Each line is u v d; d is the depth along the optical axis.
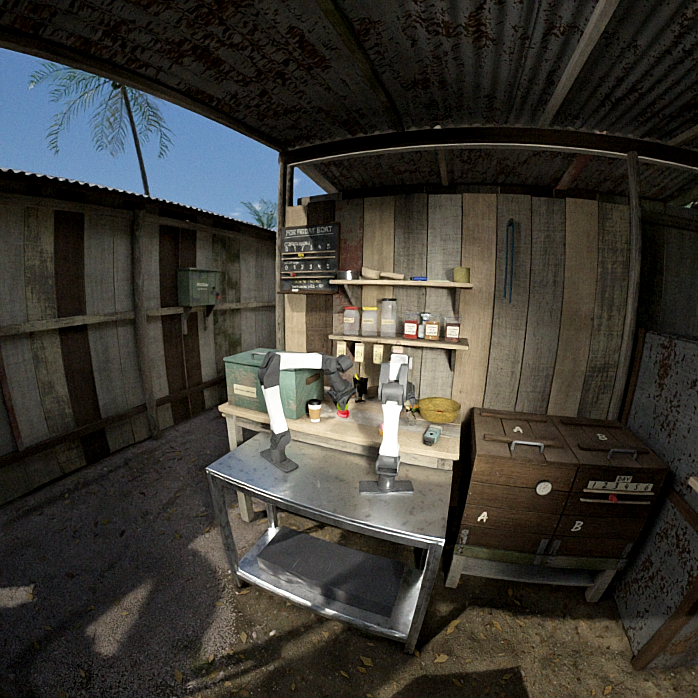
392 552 1.531
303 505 0.916
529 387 1.573
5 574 0.817
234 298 3.785
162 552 1.353
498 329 1.586
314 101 1.256
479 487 1.112
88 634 0.749
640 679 0.537
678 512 0.743
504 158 1.933
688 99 0.613
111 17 0.456
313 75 1.003
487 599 1.156
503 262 1.510
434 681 0.785
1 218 1.196
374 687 0.777
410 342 1.484
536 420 1.346
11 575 0.833
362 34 0.748
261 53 0.831
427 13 0.625
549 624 0.944
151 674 0.688
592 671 0.659
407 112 1.380
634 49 0.520
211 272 3.077
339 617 1.003
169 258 2.735
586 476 0.942
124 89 9.230
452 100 1.193
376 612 1.008
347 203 1.762
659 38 0.425
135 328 2.458
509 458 1.043
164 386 2.838
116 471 2.022
